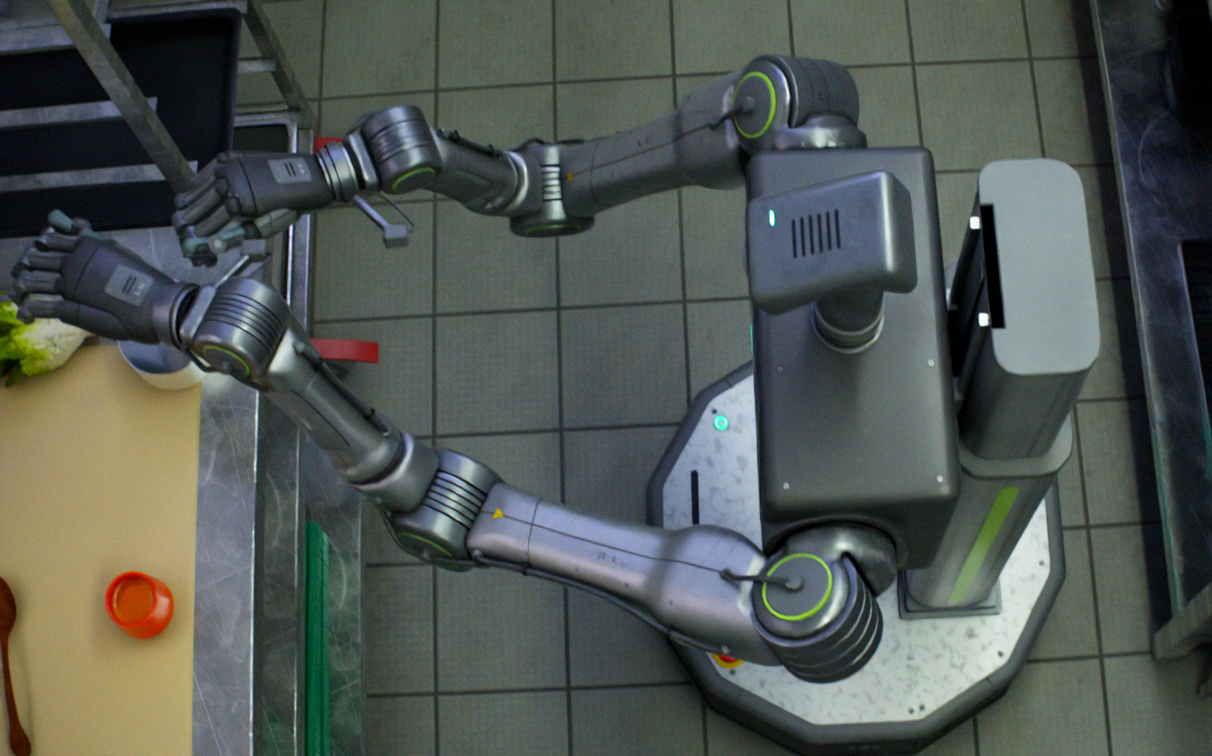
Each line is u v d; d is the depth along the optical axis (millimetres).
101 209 2371
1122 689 2677
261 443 1956
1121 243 2918
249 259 1754
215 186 1815
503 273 2919
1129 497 2776
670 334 2879
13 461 1937
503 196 2093
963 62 3033
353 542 2589
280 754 2117
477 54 3054
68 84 2437
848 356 1713
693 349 2870
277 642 2164
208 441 1942
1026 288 1606
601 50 3052
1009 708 2671
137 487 1925
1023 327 1593
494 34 3066
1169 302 2669
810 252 1531
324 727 2459
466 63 3049
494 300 2904
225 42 2451
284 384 1707
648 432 2826
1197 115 2757
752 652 1697
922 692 2426
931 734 2460
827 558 1679
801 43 3049
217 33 2452
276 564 2196
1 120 2001
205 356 1677
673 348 2871
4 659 1844
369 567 2760
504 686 2696
